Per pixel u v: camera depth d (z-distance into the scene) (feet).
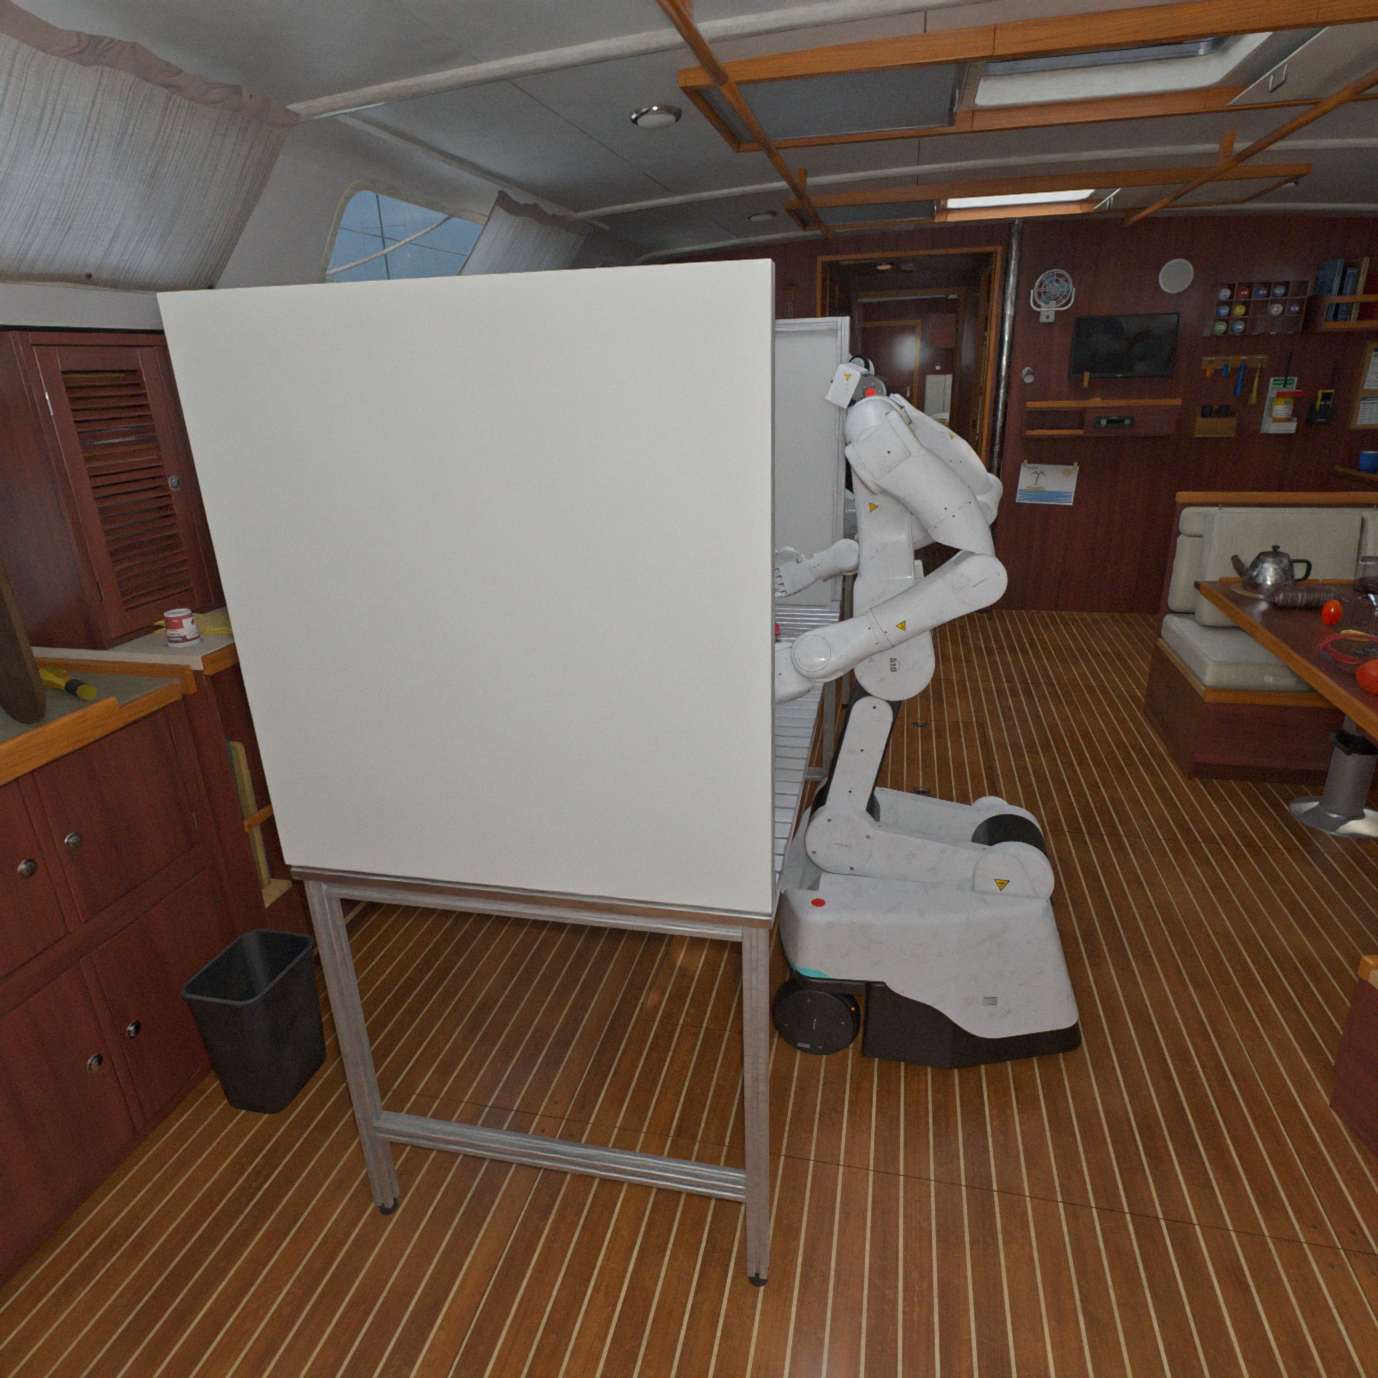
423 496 3.419
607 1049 6.305
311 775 4.023
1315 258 13.745
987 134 8.507
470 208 9.294
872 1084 5.931
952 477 4.595
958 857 5.915
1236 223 13.812
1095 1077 5.930
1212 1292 4.563
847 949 5.721
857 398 5.184
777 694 5.075
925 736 11.284
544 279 3.038
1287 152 9.513
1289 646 7.005
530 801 3.816
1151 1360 4.266
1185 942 7.240
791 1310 4.541
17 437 5.387
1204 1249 4.781
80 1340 4.506
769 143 7.172
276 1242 4.982
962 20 5.537
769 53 5.918
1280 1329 4.383
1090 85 7.269
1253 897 7.799
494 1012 6.702
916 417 5.892
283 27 4.827
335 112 6.051
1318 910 7.593
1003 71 7.333
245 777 6.253
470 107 6.481
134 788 5.453
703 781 3.598
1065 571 16.205
